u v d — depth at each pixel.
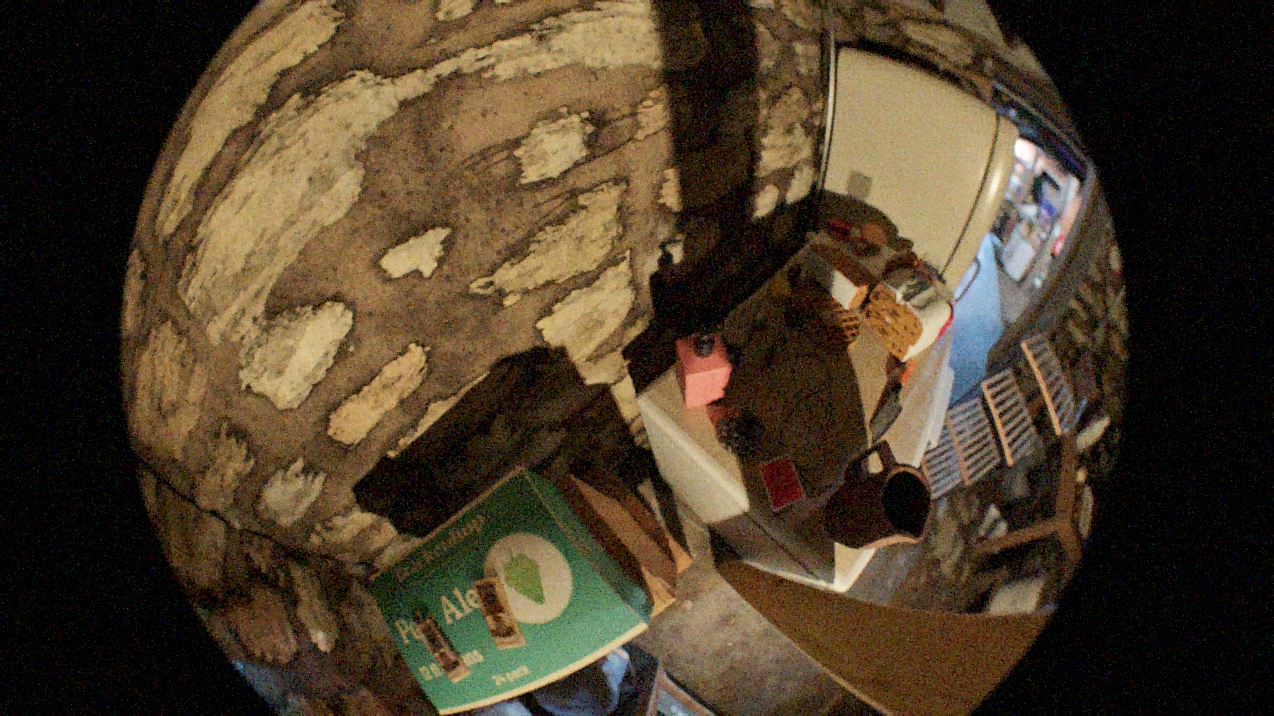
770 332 0.592
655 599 0.329
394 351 0.365
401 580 0.266
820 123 0.720
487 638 0.220
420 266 0.330
